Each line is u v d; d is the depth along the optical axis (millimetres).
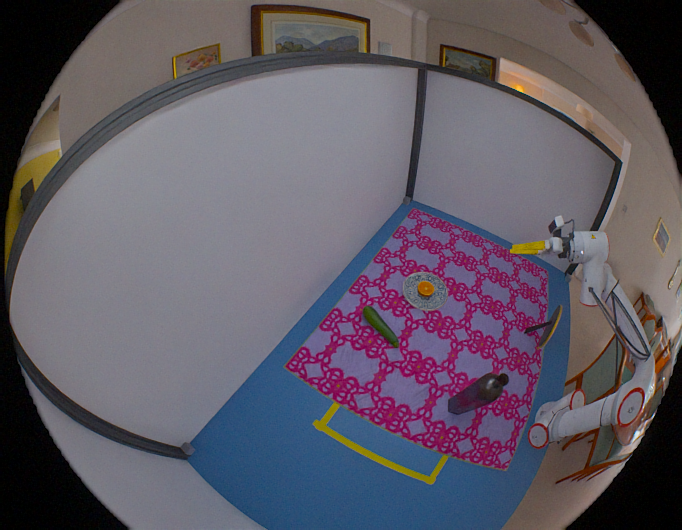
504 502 328
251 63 295
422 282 1019
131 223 278
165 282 385
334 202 824
